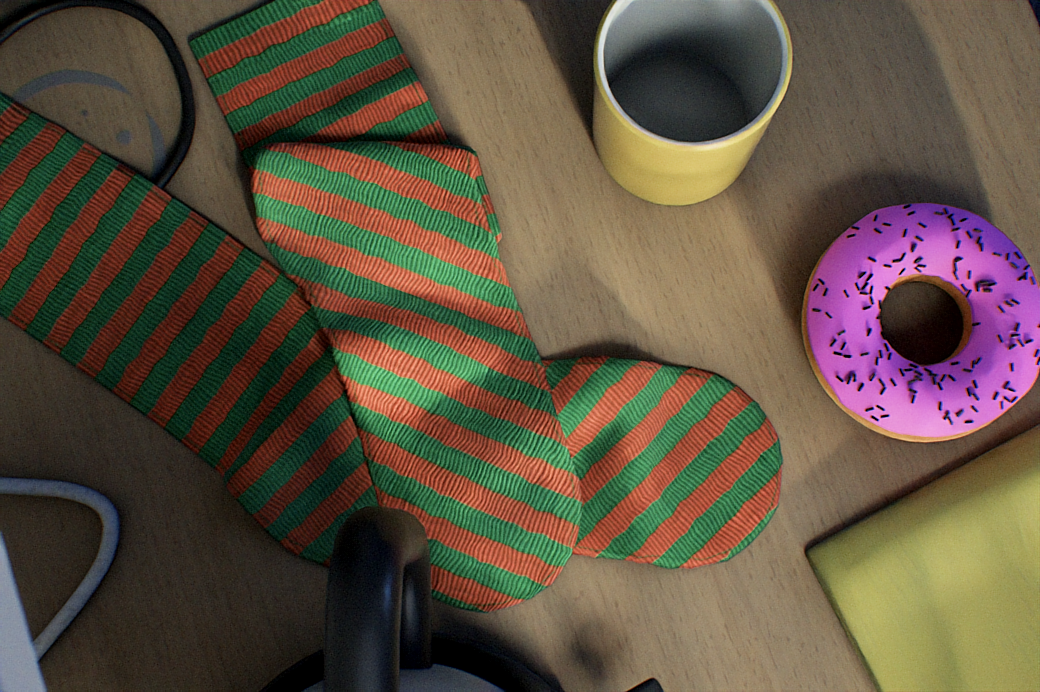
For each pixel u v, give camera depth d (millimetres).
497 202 704
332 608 474
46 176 701
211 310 694
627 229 701
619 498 670
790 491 680
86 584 671
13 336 698
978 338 659
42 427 690
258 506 665
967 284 663
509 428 671
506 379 682
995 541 666
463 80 714
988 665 660
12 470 687
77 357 690
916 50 712
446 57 716
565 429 674
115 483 686
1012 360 653
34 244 698
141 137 712
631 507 668
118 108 715
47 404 692
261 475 665
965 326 671
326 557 675
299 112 708
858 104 709
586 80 713
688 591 673
